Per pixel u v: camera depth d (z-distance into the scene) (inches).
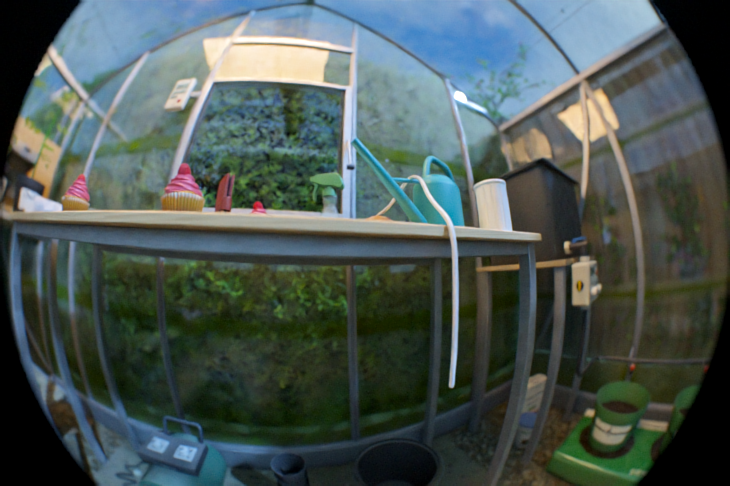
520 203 23.12
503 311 43.86
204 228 7.33
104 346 11.02
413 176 14.79
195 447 9.54
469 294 42.65
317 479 15.93
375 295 36.65
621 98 17.03
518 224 23.55
